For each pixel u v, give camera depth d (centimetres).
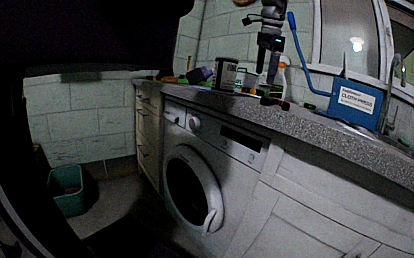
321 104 64.5
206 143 54.1
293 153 28.9
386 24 23.8
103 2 7.0
